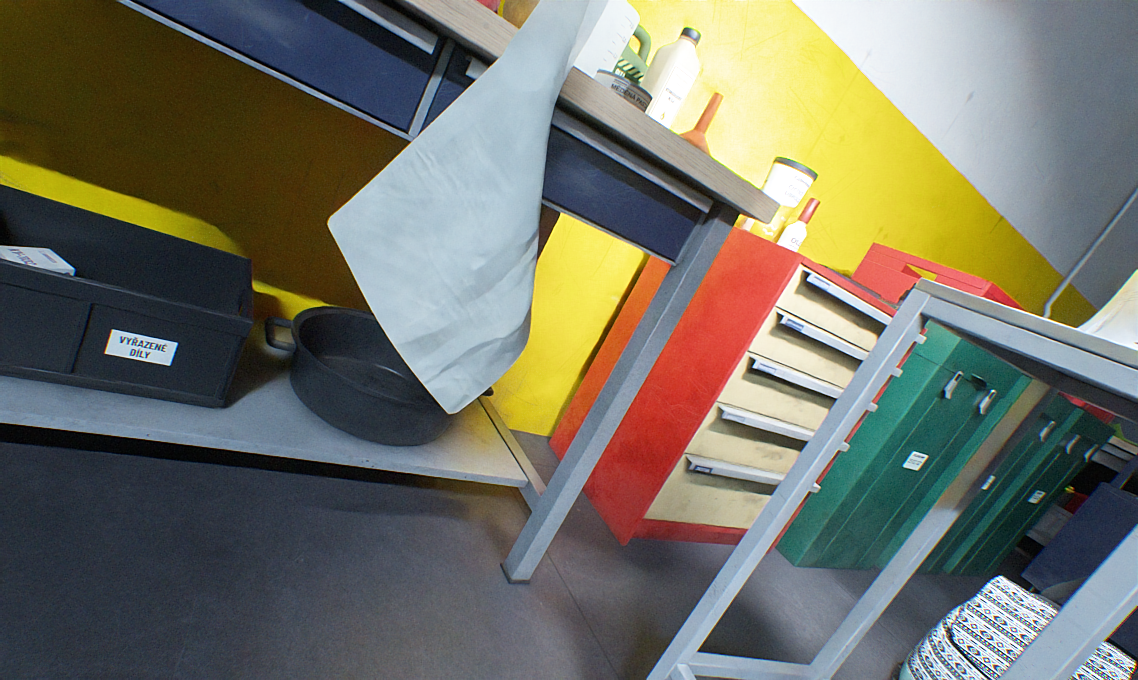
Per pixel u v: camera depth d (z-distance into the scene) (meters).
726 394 1.378
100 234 0.992
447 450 1.140
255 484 1.067
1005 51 1.992
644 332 1.019
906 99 1.896
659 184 0.862
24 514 0.813
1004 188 2.352
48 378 0.802
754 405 1.446
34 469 0.885
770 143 1.737
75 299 0.774
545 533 1.121
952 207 2.263
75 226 0.972
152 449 1.030
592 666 1.039
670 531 1.592
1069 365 0.555
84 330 0.794
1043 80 2.147
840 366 1.531
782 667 0.952
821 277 1.293
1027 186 2.414
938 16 1.795
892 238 2.192
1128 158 2.647
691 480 1.474
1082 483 4.177
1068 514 3.665
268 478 1.098
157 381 0.863
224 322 0.860
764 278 1.330
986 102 2.069
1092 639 0.486
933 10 1.775
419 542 1.129
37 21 0.971
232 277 1.109
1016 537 2.663
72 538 0.811
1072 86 2.236
